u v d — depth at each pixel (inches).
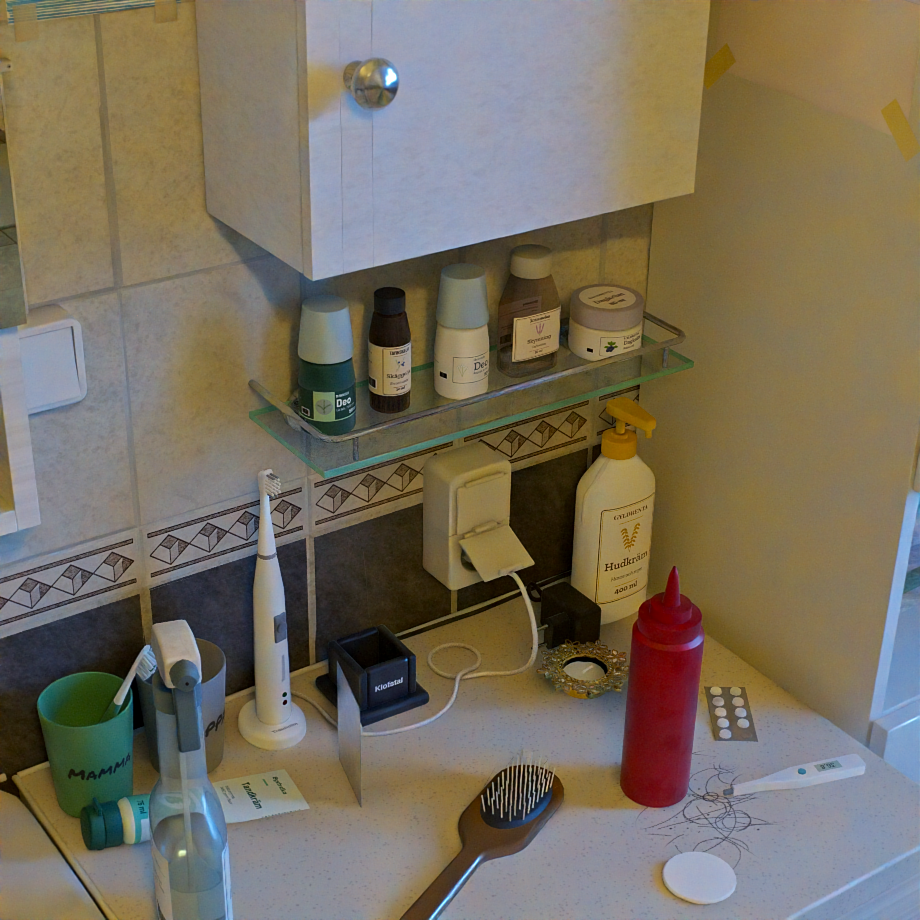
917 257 49.49
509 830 50.55
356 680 55.14
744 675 58.56
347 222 44.16
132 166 46.91
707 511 60.92
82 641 52.59
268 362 52.33
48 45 44.08
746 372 57.17
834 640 56.97
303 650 58.16
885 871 50.22
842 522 55.13
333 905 48.21
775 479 57.35
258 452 53.54
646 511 59.80
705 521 61.17
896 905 53.04
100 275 47.74
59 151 45.48
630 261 59.60
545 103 46.35
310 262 44.10
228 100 45.64
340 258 44.50
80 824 51.05
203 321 50.35
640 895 48.82
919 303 49.89
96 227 47.05
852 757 54.03
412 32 42.91
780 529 57.81
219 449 52.61
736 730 55.75
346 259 44.63
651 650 49.44
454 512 57.30
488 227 46.98
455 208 46.03
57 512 50.14
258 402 52.74
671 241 58.67
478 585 61.88
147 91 46.24
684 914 48.17
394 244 45.34
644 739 50.99
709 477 60.31
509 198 46.99
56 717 51.52
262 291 51.12
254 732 54.35
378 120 43.41
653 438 62.47
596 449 62.56
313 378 49.89
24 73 44.02
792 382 55.39
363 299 53.47
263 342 51.92
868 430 53.04
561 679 56.80
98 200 46.75
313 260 44.03
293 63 42.08
